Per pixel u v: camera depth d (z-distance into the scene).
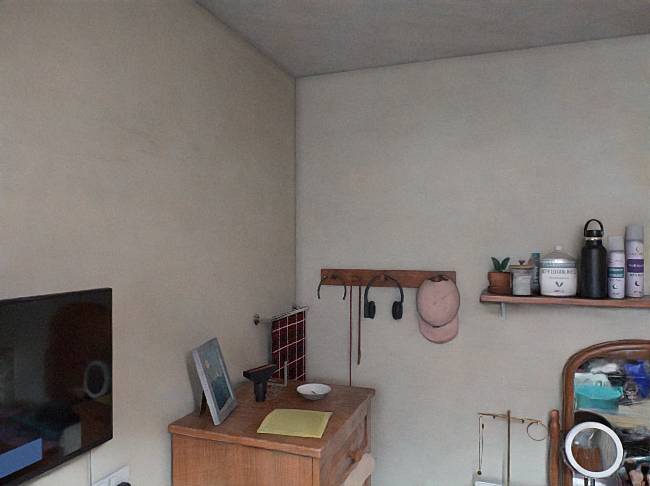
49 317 0.886
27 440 0.845
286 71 2.008
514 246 1.789
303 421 1.285
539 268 1.685
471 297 1.844
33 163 0.933
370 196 1.982
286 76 2.008
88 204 1.058
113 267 1.126
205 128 1.470
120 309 1.147
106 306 1.014
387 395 1.963
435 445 1.896
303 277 2.090
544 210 1.752
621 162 1.663
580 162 1.709
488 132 1.818
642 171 1.641
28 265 0.924
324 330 2.057
